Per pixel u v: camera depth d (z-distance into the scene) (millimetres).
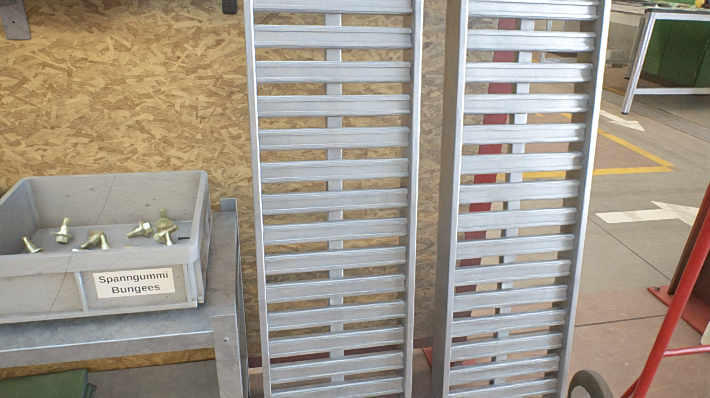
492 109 805
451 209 820
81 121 954
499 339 926
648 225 2342
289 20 952
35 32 871
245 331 1218
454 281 870
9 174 969
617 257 2065
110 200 961
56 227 962
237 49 955
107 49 908
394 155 1124
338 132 761
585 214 875
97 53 907
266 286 800
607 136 3598
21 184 891
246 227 1127
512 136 827
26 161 965
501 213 857
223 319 729
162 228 938
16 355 688
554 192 870
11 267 679
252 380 1382
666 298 1794
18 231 870
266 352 809
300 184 1108
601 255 2074
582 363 1495
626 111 4184
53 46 887
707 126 3980
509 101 811
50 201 937
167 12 902
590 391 1168
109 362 1212
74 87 925
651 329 1651
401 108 776
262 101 726
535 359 950
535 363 947
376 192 797
